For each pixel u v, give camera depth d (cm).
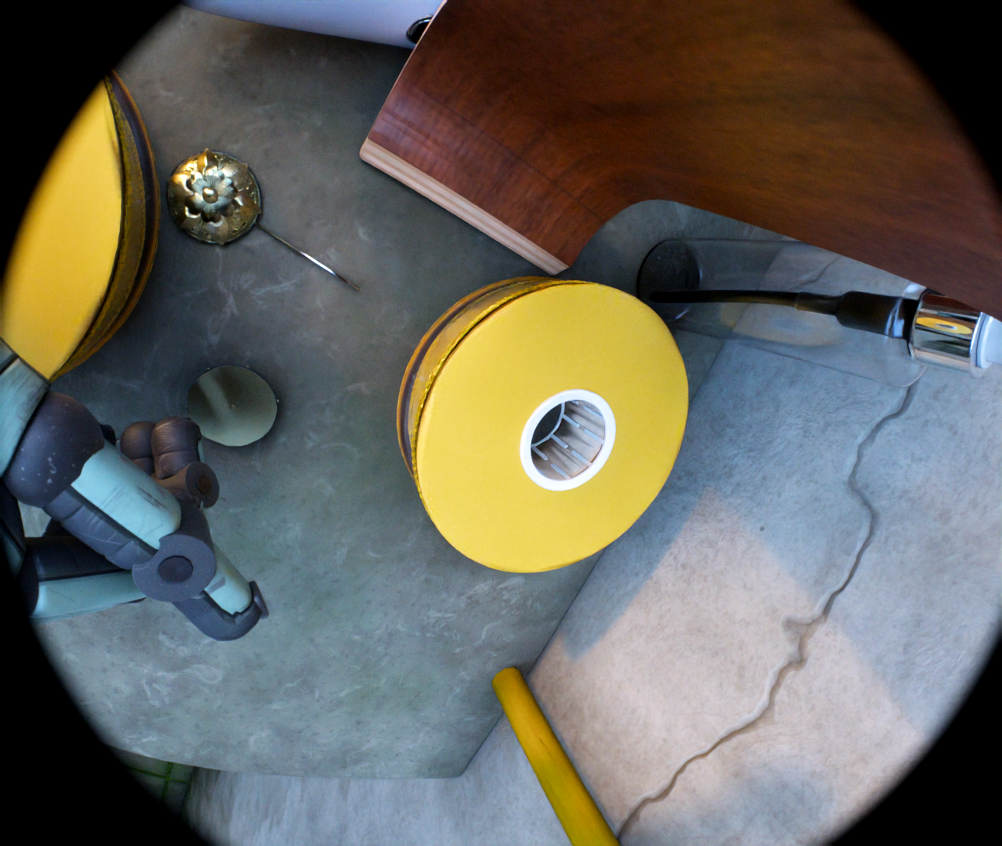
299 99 15.7
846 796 15.1
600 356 19.7
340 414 20.2
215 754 22.9
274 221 16.8
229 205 15.2
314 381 19.3
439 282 20.2
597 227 20.1
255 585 11.2
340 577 22.7
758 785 18.0
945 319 12.3
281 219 16.9
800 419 23.5
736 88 6.9
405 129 16.3
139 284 15.3
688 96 8.3
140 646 19.4
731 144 9.1
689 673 22.9
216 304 16.8
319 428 20.0
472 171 17.7
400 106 15.7
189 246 15.8
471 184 18.0
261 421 17.8
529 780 27.8
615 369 20.3
